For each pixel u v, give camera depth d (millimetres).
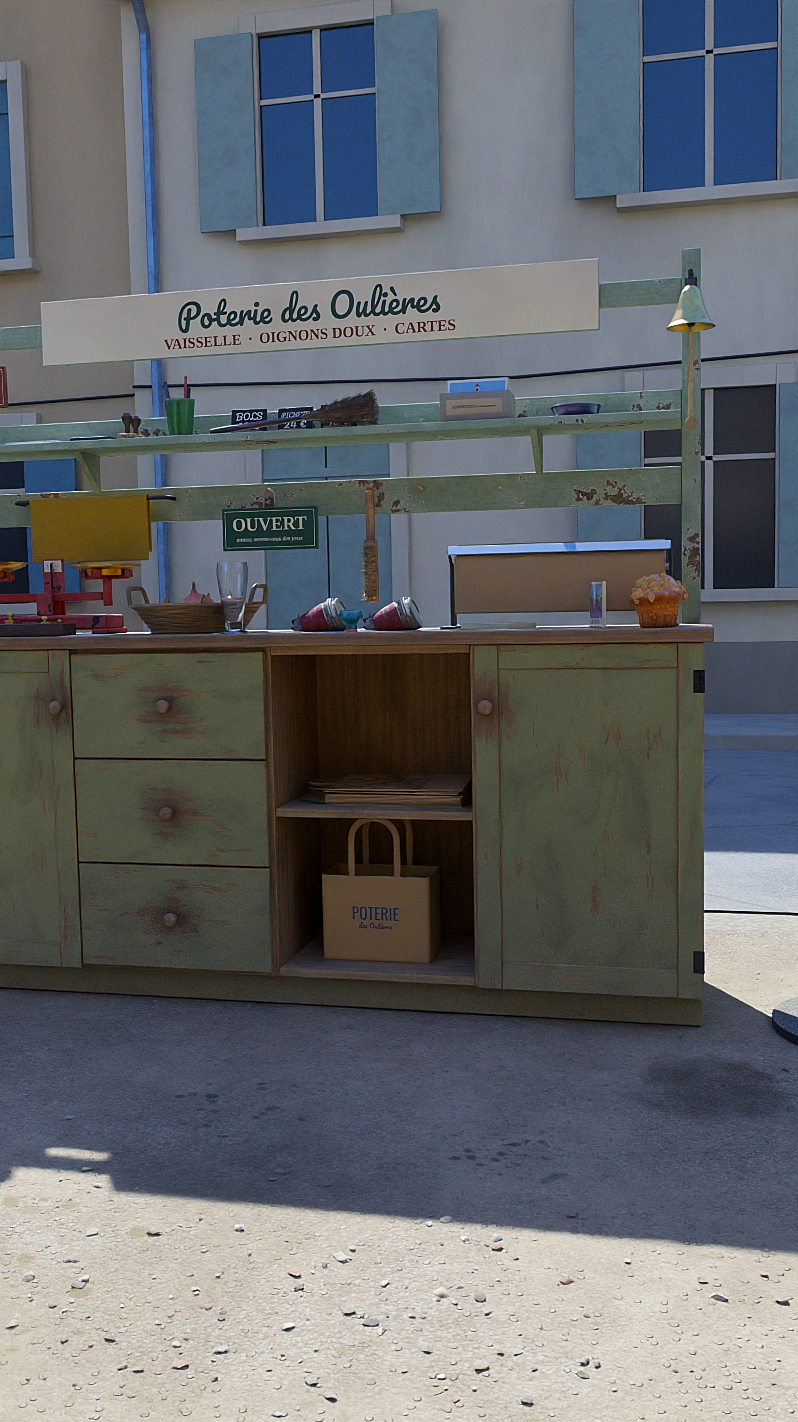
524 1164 2231
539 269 3184
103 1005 3165
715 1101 2489
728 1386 1595
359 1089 2589
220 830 3070
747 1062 2694
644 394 3152
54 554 3476
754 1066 2670
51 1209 2099
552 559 3071
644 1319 1746
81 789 3144
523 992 2999
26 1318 1778
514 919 2932
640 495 3175
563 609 3066
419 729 3338
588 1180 2168
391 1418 1547
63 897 3181
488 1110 2470
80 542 3456
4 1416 1564
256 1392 1601
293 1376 1634
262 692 3016
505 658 2878
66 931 3188
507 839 2919
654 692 2815
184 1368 1657
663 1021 2930
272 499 3392
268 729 3043
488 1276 1865
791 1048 2771
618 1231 1992
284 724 3128
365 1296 1819
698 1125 2381
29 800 3186
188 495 3444
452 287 3237
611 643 2823
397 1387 1607
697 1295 1803
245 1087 2609
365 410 3147
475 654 2892
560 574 3064
